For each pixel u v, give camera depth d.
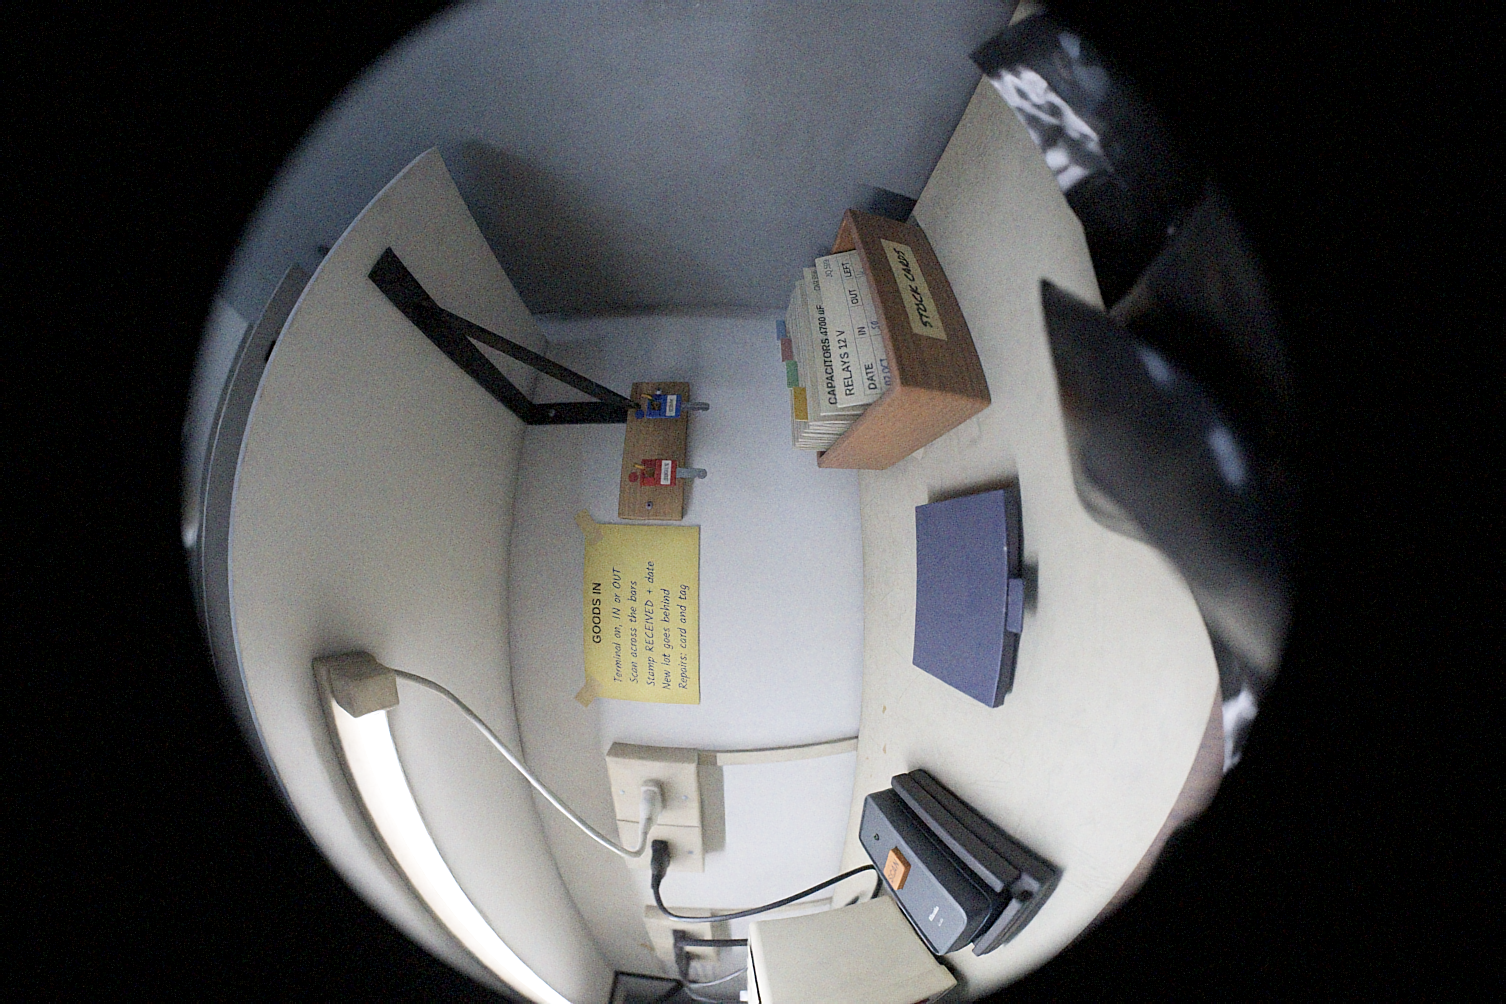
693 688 0.265
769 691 0.272
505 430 0.267
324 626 0.063
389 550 0.126
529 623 0.264
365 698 0.061
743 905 0.187
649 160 0.165
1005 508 0.118
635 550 0.290
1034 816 0.057
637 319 0.352
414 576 0.146
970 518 0.141
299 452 0.058
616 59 0.077
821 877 0.207
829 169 0.175
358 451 0.101
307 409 0.060
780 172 0.182
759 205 0.214
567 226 0.213
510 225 0.193
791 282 0.305
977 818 0.085
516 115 0.095
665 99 0.116
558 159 0.146
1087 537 0.082
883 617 0.248
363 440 0.105
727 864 0.210
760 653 0.281
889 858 0.096
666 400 0.294
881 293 0.146
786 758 0.249
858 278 0.188
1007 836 0.063
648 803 0.183
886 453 0.219
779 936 0.077
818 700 0.273
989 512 0.127
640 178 0.180
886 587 0.248
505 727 0.211
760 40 0.074
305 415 0.059
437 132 0.072
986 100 0.065
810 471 0.326
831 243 0.251
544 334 0.339
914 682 0.189
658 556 0.291
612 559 0.286
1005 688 0.104
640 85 0.102
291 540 0.051
